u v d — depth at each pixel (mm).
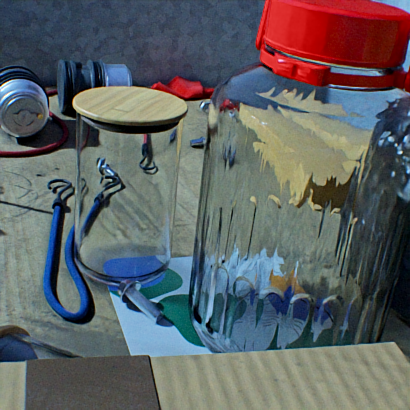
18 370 233
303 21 433
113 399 225
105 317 600
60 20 1202
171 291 646
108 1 1213
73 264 663
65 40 1222
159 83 1225
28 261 672
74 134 1020
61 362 239
